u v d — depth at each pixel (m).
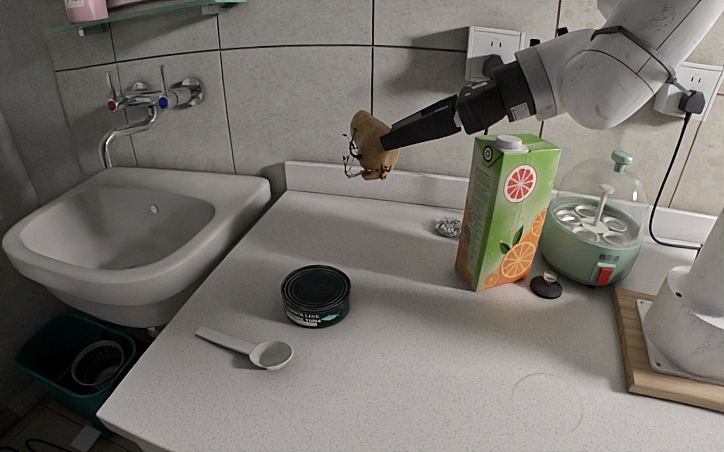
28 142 0.906
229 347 0.392
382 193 0.705
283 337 0.417
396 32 0.566
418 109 0.627
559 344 0.402
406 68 0.594
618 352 0.382
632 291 0.452
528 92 0.332
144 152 0.811
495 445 0.300
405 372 0.377
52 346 1.100
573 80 0.280
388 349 0.405
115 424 0.299
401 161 0.684
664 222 0.589
